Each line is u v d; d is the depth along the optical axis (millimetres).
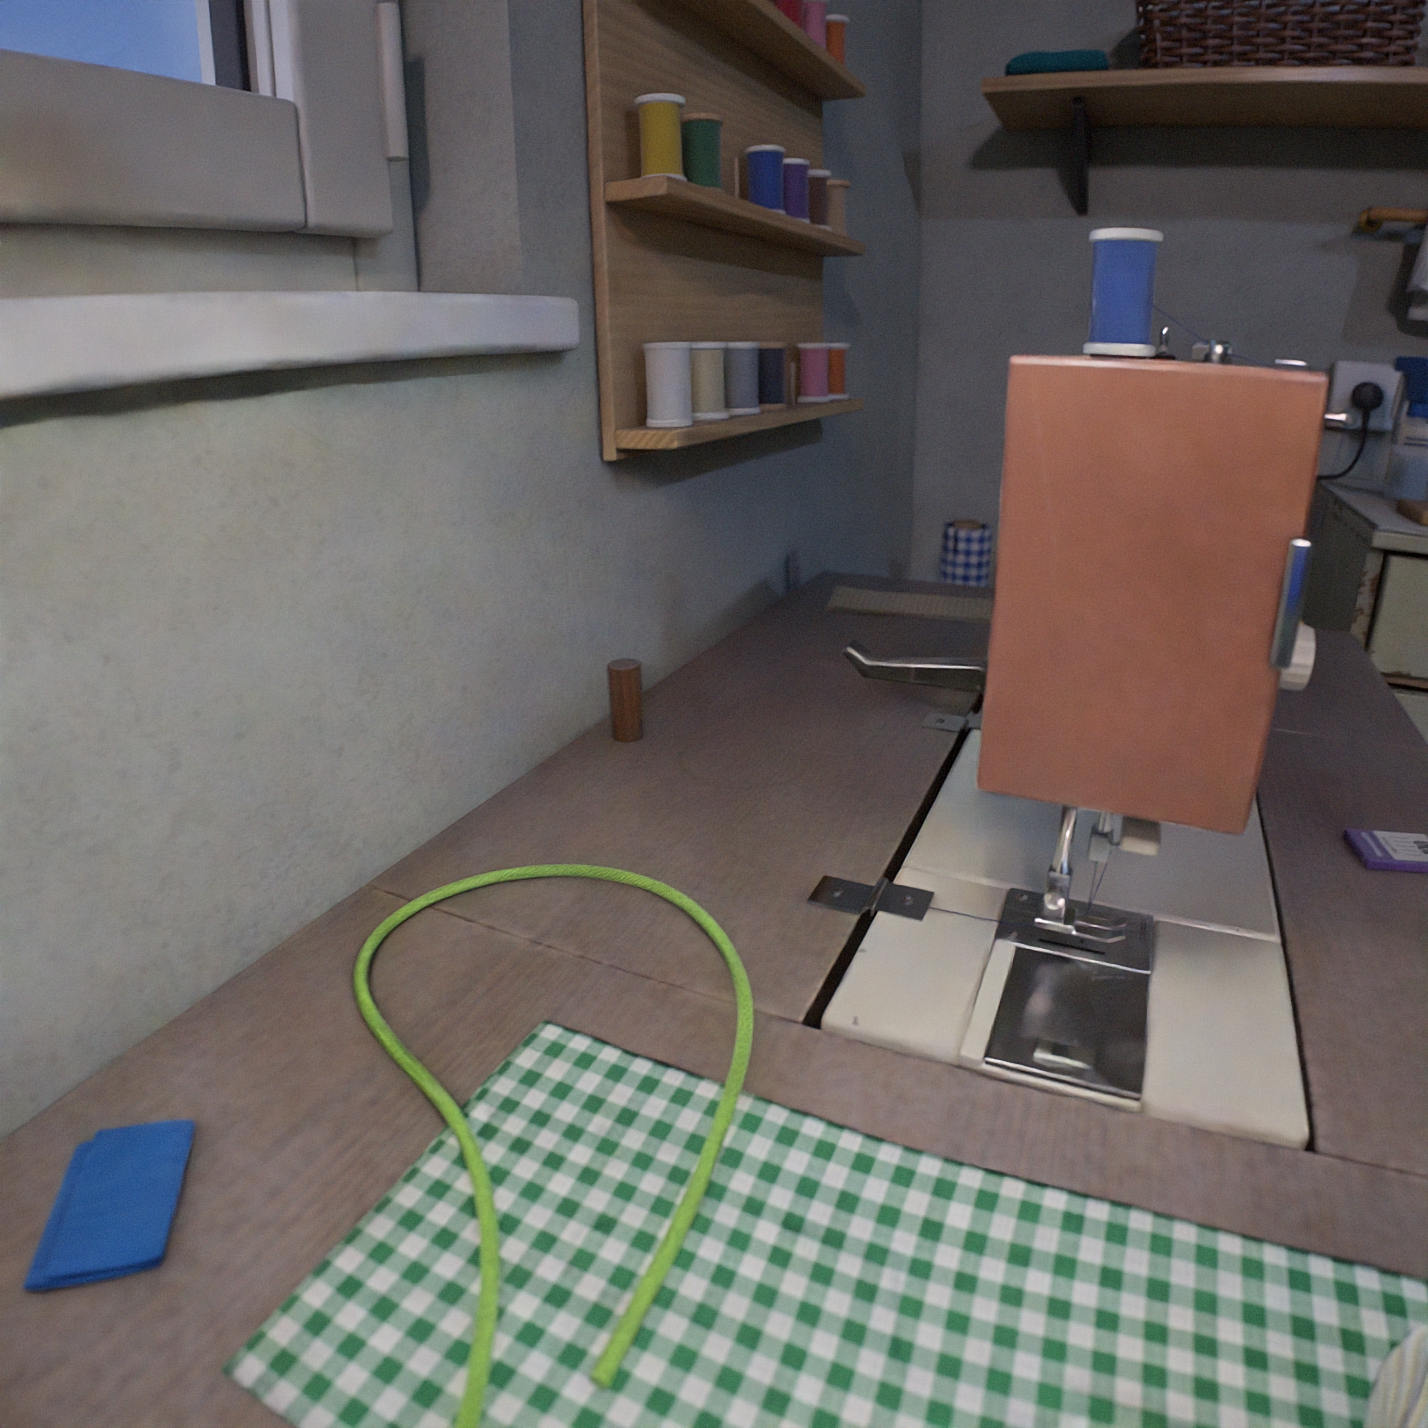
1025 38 1053
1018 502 271
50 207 289
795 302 797
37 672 274
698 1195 256
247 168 360
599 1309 225
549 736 567
